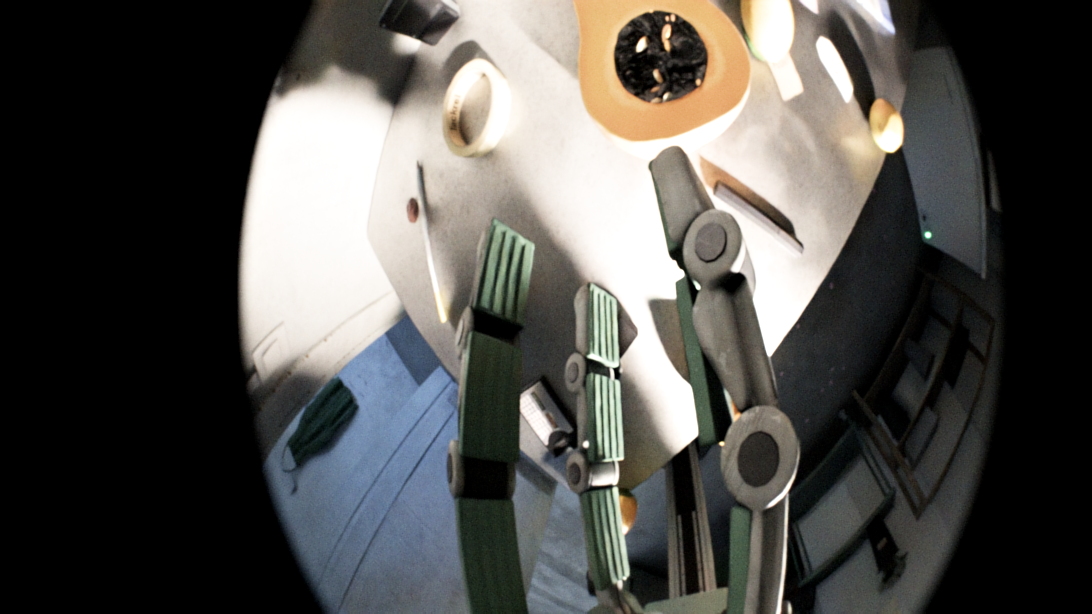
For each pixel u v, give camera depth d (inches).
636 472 14.10
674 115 5.77
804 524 53.60
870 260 40.57
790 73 7.51
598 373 4.46
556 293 11.31
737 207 9.12
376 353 53.41
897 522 21.38
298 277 4.76
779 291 10.38
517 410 2.79
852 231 39.73
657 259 10.52
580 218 10.31
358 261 11.71
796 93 7.74
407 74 8.27
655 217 10.06
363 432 37.21
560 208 10.25
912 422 25.68
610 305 5.08
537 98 8.98
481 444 2.27
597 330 4.49
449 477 2.07
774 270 10.15
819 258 9.71
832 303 44.88
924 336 36.10
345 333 11.72
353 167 7.78
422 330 12.87
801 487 50.16
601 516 3.45
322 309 8.19
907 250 37.13
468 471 2.14
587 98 6.33
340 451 26.74
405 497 30.18
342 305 10.87
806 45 6.86
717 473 60.57
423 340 57.48
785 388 51.73
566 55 8.38
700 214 2.25
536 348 12.21
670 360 11.76
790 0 6.20
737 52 5.26
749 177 9.20
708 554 24.70
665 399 12.40
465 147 8.74
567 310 11.49
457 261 11.31
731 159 9.10
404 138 9.48
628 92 6.05
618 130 6.13
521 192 10.16
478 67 7.70
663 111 5.84
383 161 9.86
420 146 9.64
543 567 90.67
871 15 4.39
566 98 8.94
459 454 2.15
